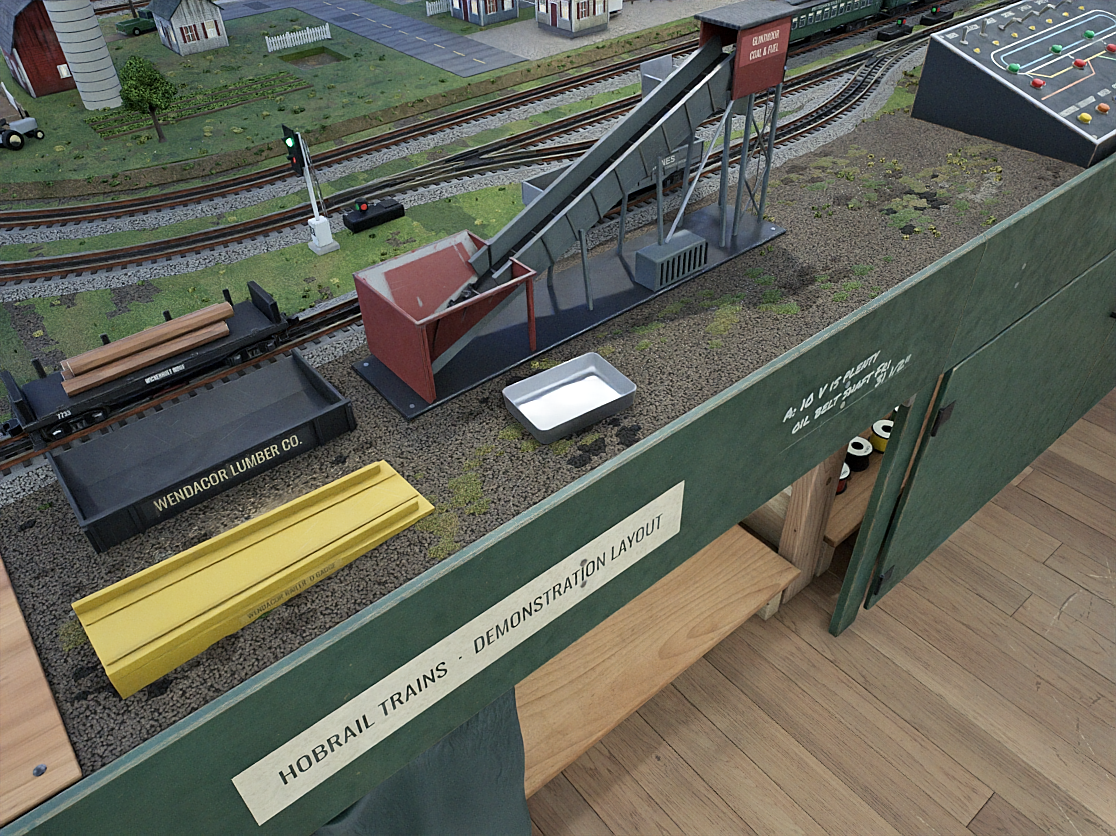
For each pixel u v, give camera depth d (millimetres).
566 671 1320
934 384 1158
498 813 970
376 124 1363
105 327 917
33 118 1313
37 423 714
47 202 1178
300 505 674
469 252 851
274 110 1395
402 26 1769
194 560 631
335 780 661
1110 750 1323
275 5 1948
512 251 849
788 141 1236
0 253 1061
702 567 1474
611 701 1277
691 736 1365
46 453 713
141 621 585
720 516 886
